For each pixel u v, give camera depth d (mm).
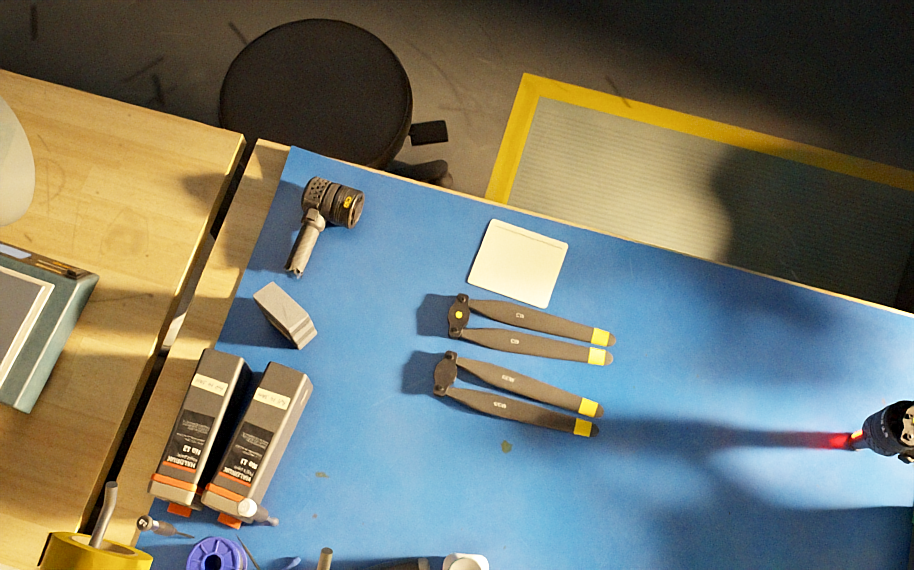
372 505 1015
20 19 2123
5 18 2123
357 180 1148
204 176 1150
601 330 1081
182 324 1086
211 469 1002
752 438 1043
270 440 980
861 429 1047
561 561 996
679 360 1073
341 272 1106
